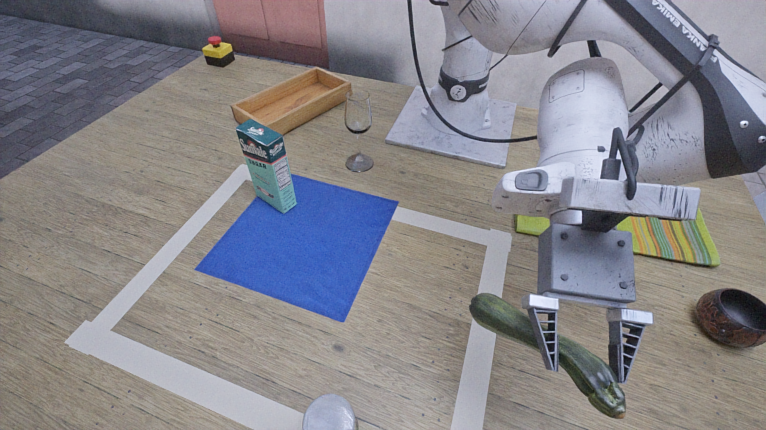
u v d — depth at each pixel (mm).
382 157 872
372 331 569
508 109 1000
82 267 651
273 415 487
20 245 685
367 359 539
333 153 883
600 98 361
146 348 550
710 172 350
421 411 491
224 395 504
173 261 661
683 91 331
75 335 563
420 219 733
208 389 510
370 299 608
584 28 341
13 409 492
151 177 820
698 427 479
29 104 2395
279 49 2801
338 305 599
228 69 1190
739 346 533
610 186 277
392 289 622
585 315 589
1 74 2682
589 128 356
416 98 1040
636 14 317
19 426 478
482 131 926
